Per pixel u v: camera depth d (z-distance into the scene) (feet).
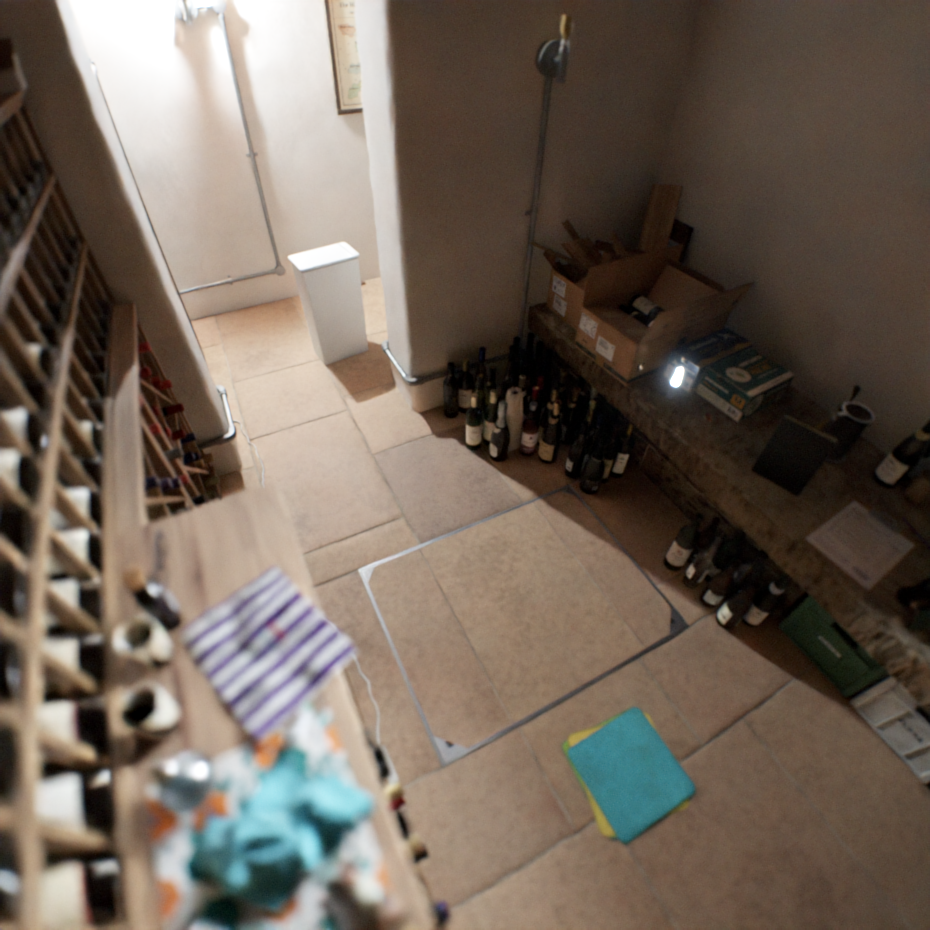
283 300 10.685
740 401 5.715
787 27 4.887
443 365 7.700
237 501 3.194
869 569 4.417
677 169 6.818
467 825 4.264
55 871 1.601
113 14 6.479
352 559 6.187
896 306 4.965
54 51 3.490
